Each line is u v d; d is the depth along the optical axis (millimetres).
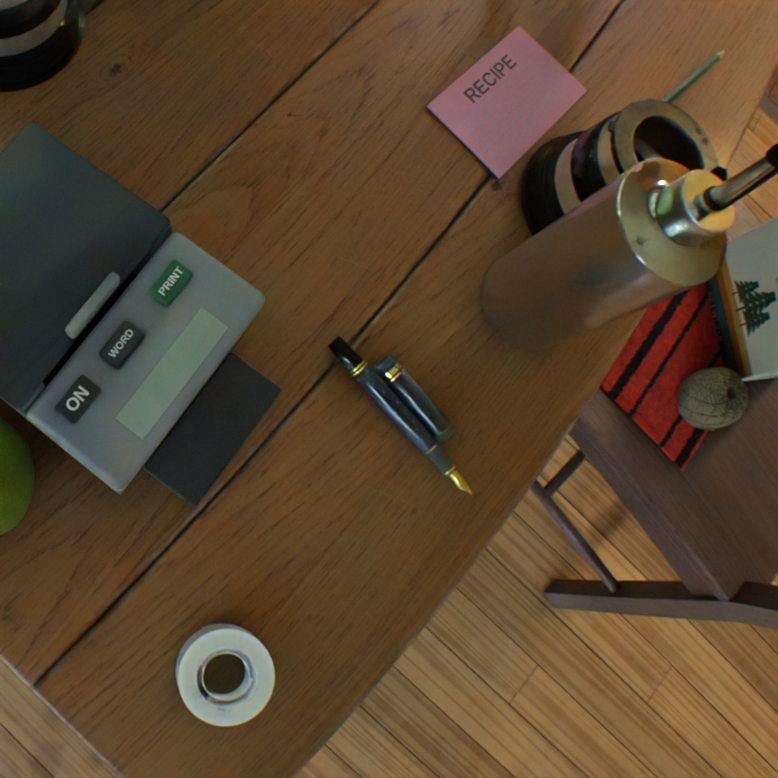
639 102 411
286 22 536
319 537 427
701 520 681
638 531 1101
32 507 436
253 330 466
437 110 509
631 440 711
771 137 1325
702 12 542
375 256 479
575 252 358
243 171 499
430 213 488
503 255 478
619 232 321
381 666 403
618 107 513
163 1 543
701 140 403
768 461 696
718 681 1014
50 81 523
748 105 514
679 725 997
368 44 529
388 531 427
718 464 698
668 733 994
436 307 468
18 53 498
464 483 425
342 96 516
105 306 450
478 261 477
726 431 709
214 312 382
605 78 520
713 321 741
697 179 297
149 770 389
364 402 451
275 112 512
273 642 409
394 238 483
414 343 461
